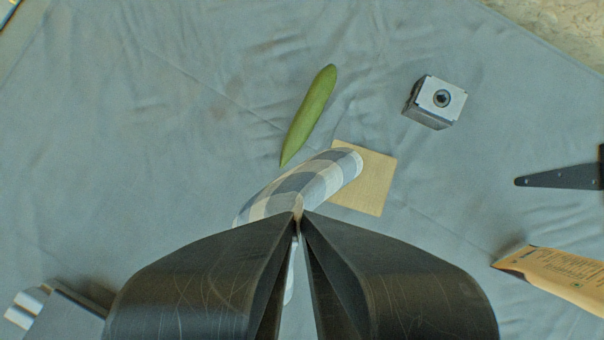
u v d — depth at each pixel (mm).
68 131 338
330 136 346
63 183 336
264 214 117
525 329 345
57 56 341
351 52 350
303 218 94
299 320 338
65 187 336
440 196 347
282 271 76
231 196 341
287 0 350
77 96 340
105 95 341
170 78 343
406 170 347
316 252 67
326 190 129
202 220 339
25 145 336
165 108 342
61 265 333
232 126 343
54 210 335
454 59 353
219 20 347
